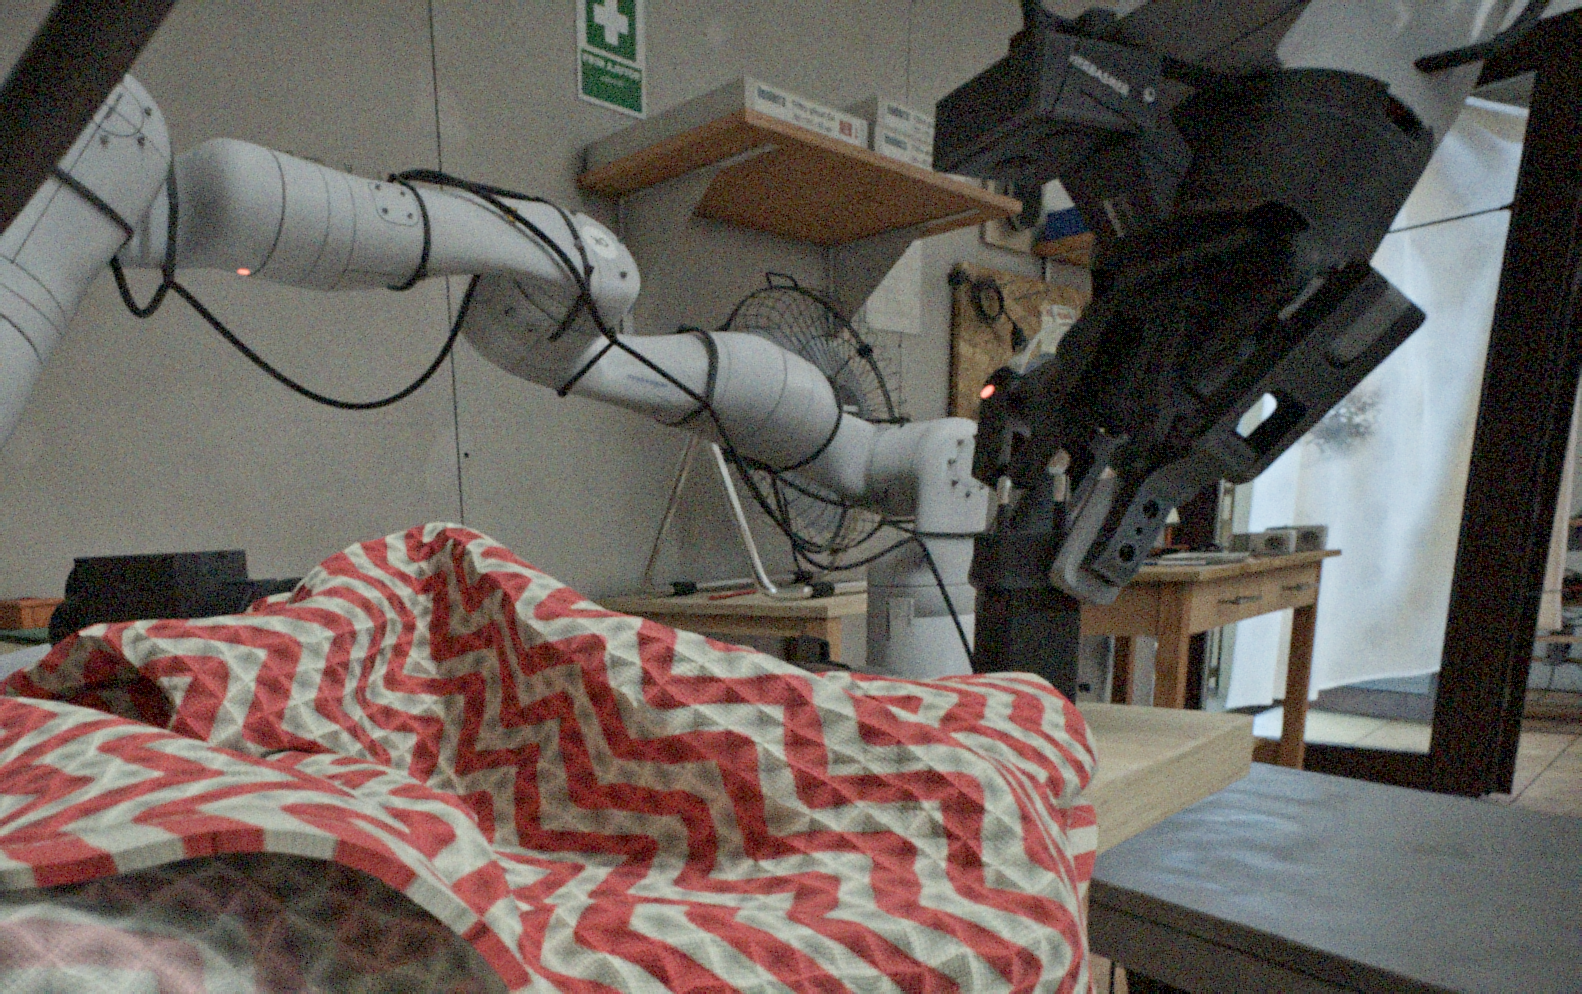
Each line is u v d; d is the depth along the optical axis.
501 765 0.229
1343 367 0.285
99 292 1.203
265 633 0.221
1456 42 0.307
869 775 0.187
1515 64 2.635
